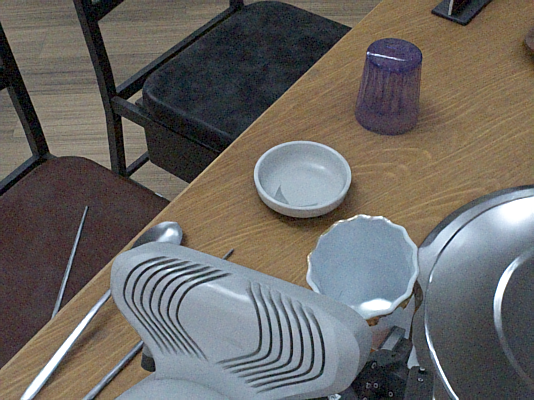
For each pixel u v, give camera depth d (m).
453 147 0.722
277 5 1.413
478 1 0.910
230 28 1.357
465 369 0.530
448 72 0.811
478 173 0.695
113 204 1.040
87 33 1.200
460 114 0.758
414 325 0.565
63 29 2.199
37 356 0.559
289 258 0.626
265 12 1.395
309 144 0.691
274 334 0.213
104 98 1.299
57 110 1.917
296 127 0.747
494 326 0.555
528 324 0.556
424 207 0.665
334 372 0.207
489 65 0.820
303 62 1.278
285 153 0.695
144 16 2.237
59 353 0.550
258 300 0.217
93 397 0.531
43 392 0.536
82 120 1.884
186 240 0.642
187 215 0.663
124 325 0.579
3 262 0.969
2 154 1.798
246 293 0.219
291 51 1.302
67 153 1.795
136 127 1.859
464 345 0.545
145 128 1.279
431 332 0.555
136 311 0.234
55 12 2.273
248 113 1.179
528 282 0.586
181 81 1.243
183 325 0.227
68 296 0.928
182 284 0.229
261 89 1.225
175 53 1.399
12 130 1.863
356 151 0.720
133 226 1.010
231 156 0.718
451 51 0.840
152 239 0.638
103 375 0.547
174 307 0.227
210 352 0.225
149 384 0.230
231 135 1.145
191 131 1.188
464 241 0.619
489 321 0.559
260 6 1.412
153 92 1.224
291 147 0.693
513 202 0.650
